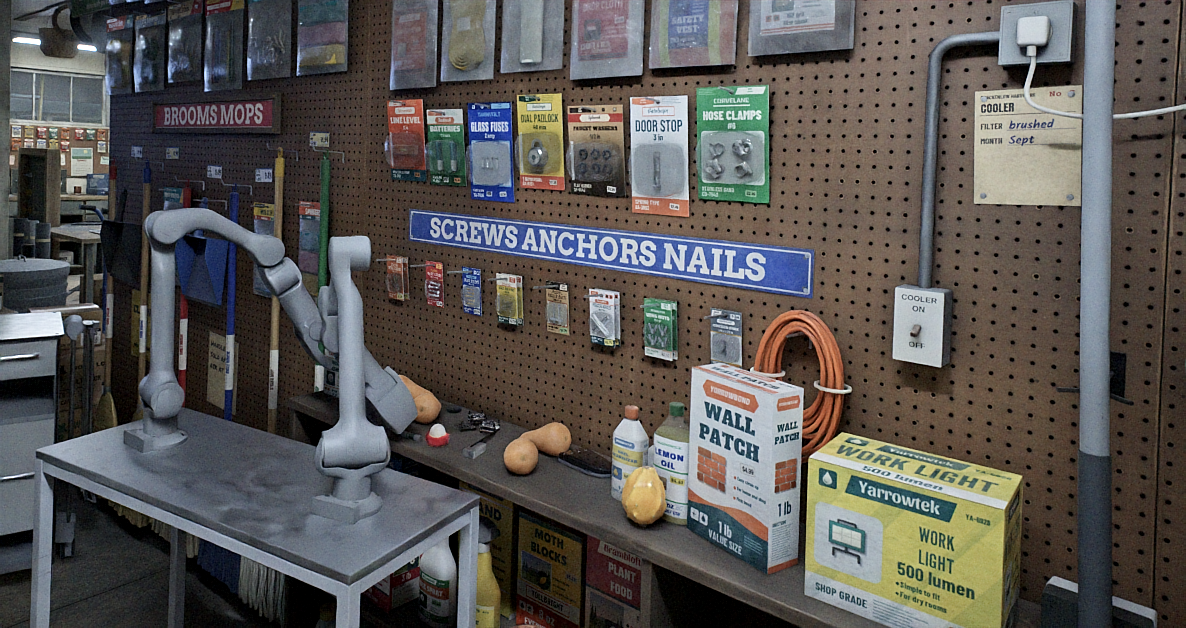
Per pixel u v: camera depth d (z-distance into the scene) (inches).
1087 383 39.16
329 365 73.90
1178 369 42.12
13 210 347.05
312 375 95.44
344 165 91.21
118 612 103.61
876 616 43.56
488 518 65.57
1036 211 46.18
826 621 43.45
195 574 113.02
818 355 52.46
